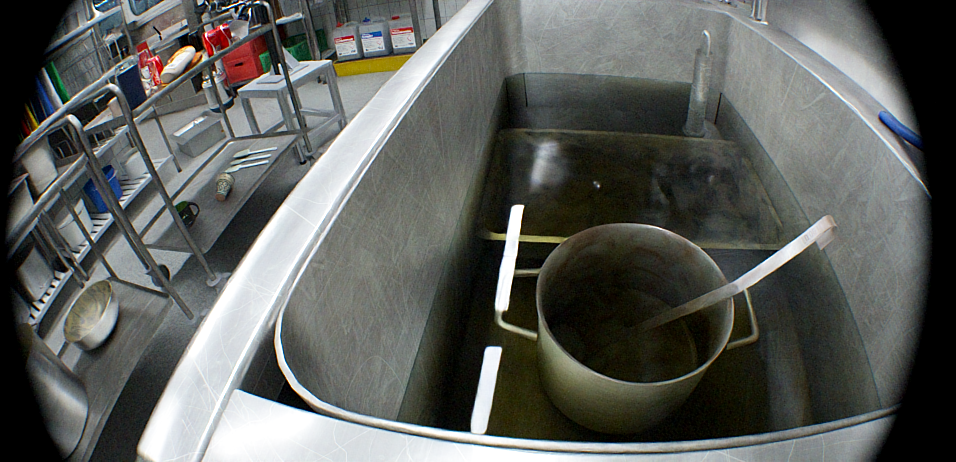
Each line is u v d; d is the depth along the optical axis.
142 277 1.628
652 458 0.126
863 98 0.369
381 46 3.130
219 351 0.182
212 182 1.692
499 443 0.142
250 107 2.150
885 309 0.275
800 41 0.584
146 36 3.696
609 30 0.840
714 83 0.837
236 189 1.600
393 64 3.192
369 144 0.323
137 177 2.184
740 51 0.689
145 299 1.142
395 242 0.352
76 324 0.977
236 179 1.668
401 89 0.409
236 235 1.779
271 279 0.218
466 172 0.596
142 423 1.024
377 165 0.312
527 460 0.134
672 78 0.877
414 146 0.388
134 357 0.926
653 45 0.836
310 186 0.287
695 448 0.126
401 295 0.368
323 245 0.242
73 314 0.975
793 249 0.362
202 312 1.273
